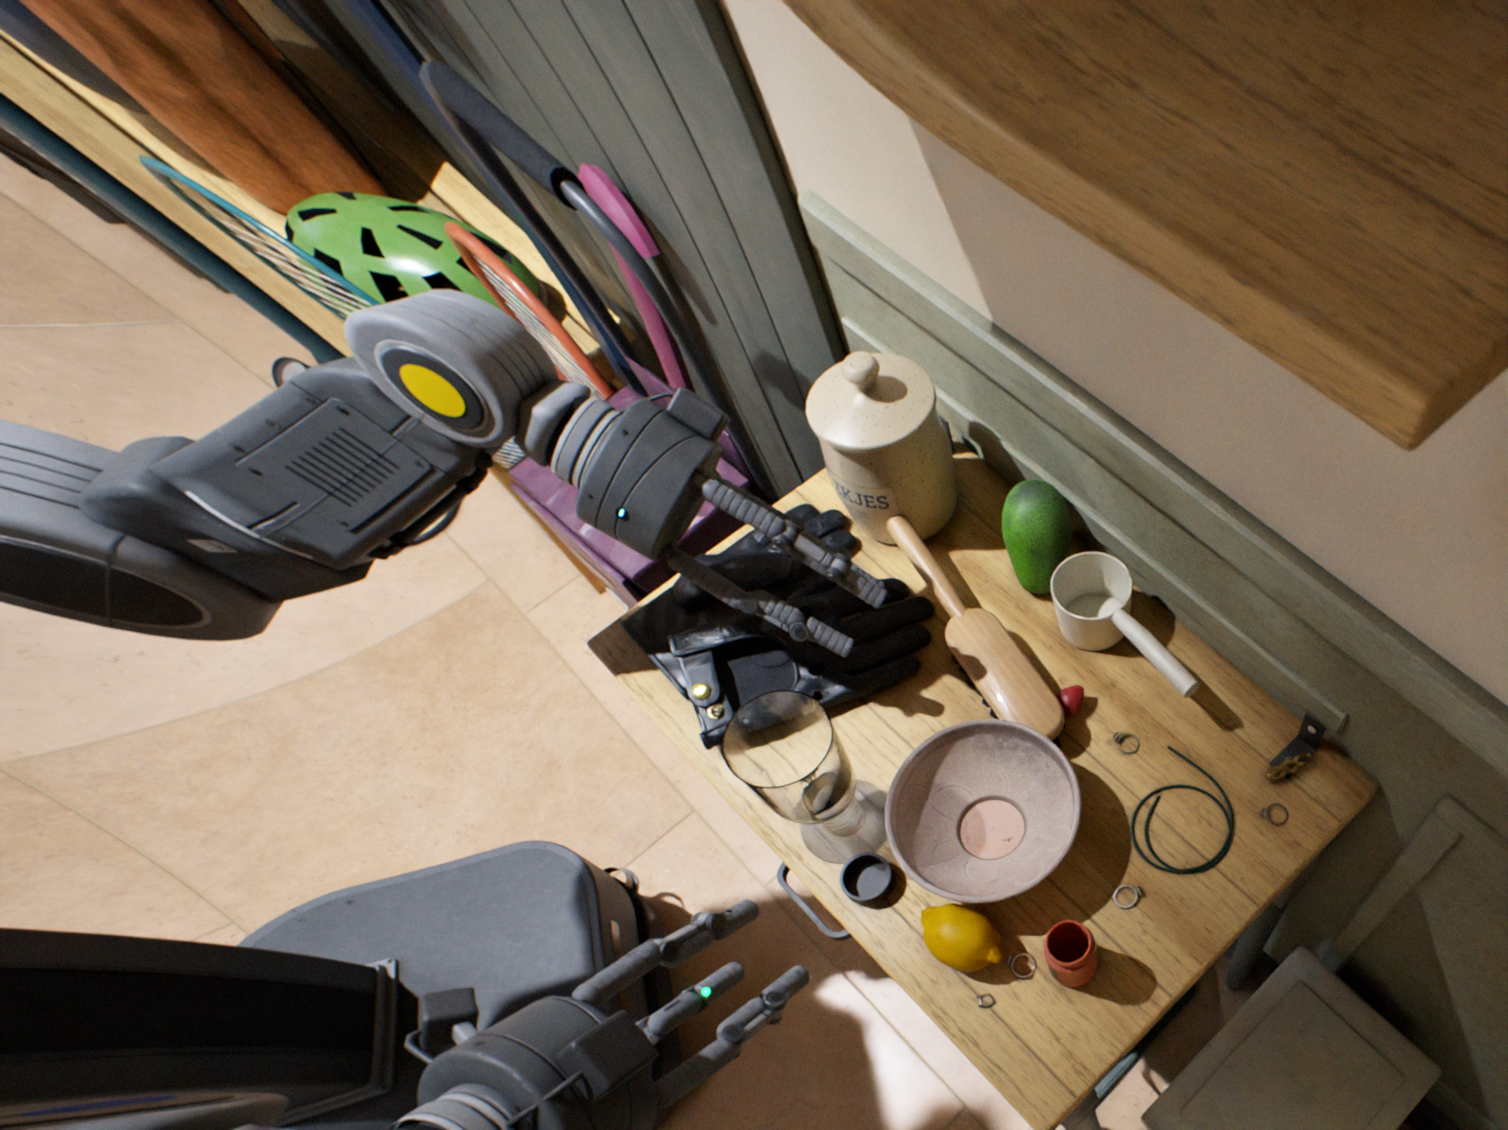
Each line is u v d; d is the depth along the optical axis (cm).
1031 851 75.2
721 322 117.5
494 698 170.9
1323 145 32.3
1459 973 95.9
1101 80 33.5
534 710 170.0
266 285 146.4
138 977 103.1
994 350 74.2
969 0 34.8
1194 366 60.6
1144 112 32.9
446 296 60.6
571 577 181.5
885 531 86.6
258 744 166.6
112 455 71.4
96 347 195.5
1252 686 83.6
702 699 78.6
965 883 73.0
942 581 82.4
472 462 64.0
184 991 105.2
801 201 80.4
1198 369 60.5
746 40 73.4
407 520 67.0
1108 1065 70.9
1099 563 83.2
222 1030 106.6
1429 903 89.8
